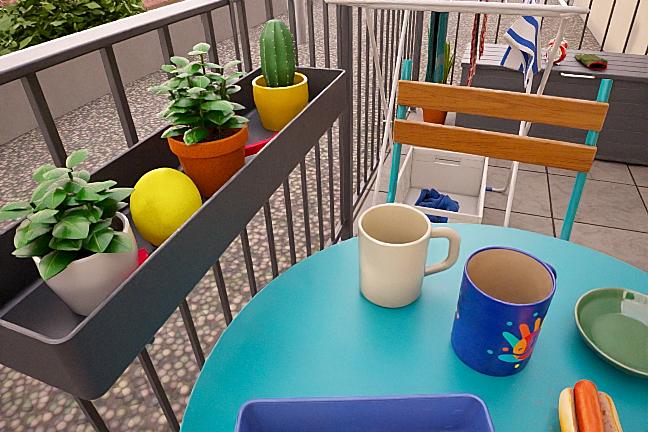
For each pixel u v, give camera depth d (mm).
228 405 407
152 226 425
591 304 476
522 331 383
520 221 1838
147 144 547
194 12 612
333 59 4009
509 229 617
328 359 447
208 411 403
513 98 838
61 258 341
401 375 428
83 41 458
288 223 1153
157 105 3175
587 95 2087
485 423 338
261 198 521
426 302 508
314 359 448
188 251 396
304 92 689
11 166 2451
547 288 401
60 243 331
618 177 2111
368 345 460
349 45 1325
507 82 2183
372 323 485
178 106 478
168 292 378
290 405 358
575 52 2304
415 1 779
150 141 551
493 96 851
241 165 549
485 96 858
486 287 459
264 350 459
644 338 444
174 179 442
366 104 1715
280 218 1921
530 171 2190
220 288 861
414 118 2794
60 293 364
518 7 727
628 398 394
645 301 468
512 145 868
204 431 386
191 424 392
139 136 2721
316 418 366
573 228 1785
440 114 2551
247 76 750
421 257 467
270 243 1059
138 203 432
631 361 422
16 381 1261
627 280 522
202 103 479
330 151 1374
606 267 543
